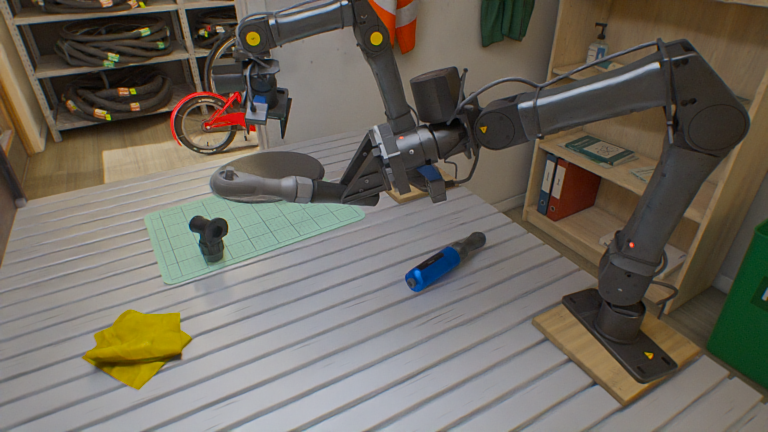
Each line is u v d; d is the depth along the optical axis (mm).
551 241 2184
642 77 511
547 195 2161
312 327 765
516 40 1831
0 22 3021
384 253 939
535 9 1896
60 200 1132
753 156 1475
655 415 621
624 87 525
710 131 497
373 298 825
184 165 2910
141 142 3233
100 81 3557
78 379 685
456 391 658
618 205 2176
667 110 503
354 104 1658
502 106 601
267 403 642
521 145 2253
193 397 650
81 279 872
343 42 1527
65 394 653
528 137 597
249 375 683
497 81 575
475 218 1052
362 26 931
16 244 971
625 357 675
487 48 1859
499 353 716
